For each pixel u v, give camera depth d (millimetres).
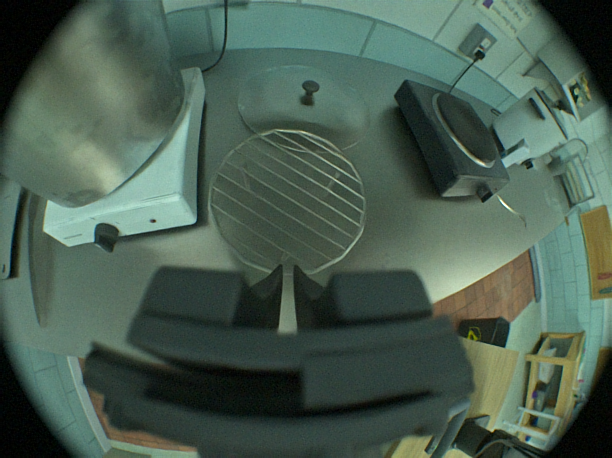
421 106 307
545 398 1017
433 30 327
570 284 1198
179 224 221
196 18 249
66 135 70
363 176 313
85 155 96
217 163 271
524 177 497
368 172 317
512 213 405
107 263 203
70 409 394
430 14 279
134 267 213
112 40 57
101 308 185
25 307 125
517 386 1251
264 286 89
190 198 211
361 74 397
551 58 213
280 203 275
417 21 309
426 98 313
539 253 1712
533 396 1050
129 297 201
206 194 258
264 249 256
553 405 882
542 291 1632
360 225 211
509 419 1117
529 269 1683
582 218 1026
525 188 476
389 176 324
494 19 220
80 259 190
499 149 480
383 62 443
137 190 171
